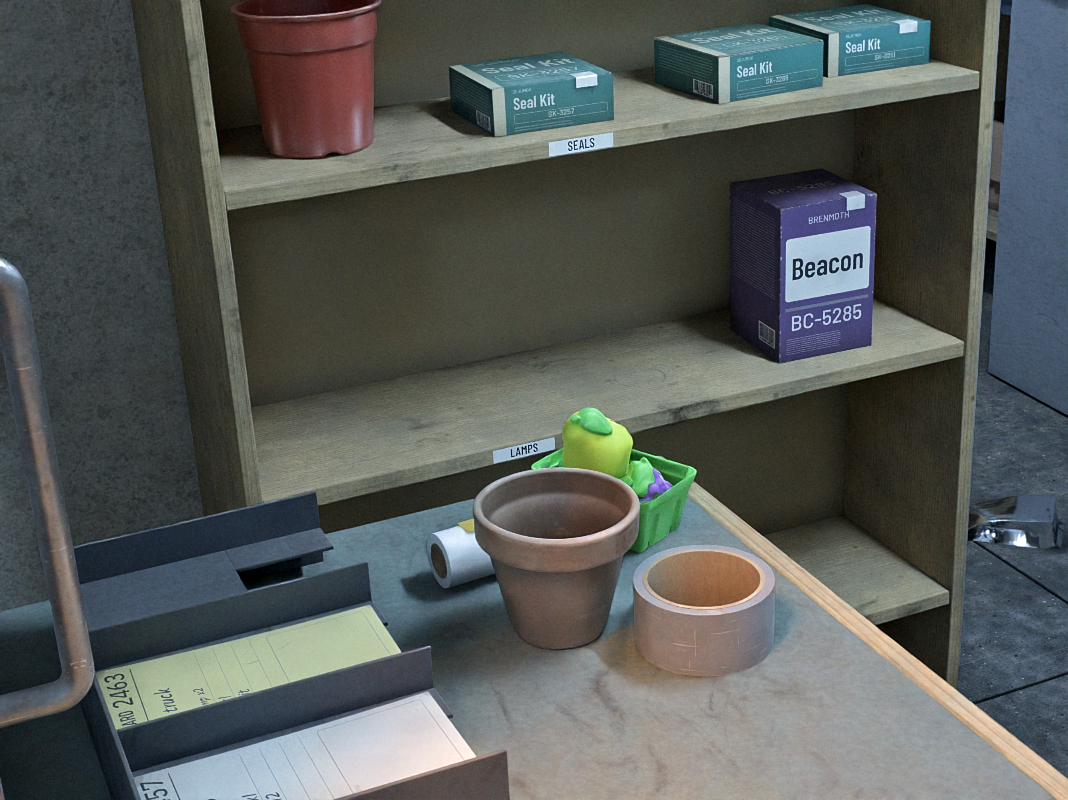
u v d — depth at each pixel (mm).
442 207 2105
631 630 1155
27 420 674
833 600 1178
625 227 2225
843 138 2319
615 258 2235
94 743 1047
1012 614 2943
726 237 2296
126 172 1938
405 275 2117
